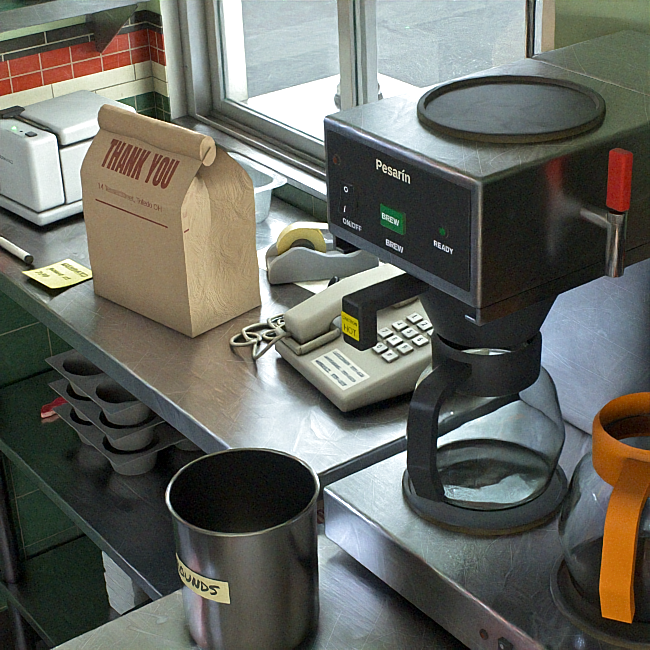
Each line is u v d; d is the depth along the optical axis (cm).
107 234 184.1
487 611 124.8
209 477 135.4
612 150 114.2
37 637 269.2
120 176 178.6
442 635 133.1
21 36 224.1
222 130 233.7
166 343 178.1
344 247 131.1
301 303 171.8
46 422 232.1
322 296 171.5
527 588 126.9
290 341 169.7
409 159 117.1
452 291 117.8
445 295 124.6
